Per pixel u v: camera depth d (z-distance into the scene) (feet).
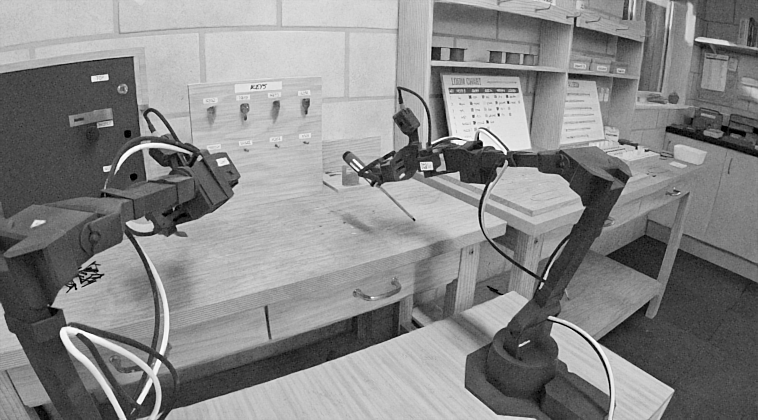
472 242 3.259
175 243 2.843
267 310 2.603
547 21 5.536
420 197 3.888
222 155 1.922
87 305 2.064
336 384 2.450
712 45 8.931
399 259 2.886
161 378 4.224
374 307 3.180
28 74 2.130
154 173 2.831
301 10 3.856
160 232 2.180
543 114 5.957
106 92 2.469
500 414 2.233
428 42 4.100
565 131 6.106
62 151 2.411
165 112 3.482
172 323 2.114
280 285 2.431
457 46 5.032
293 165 3.655
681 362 5.809
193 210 1.687
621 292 6.474
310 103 3.553
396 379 2.512
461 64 4.420
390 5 4.356
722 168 8.327
